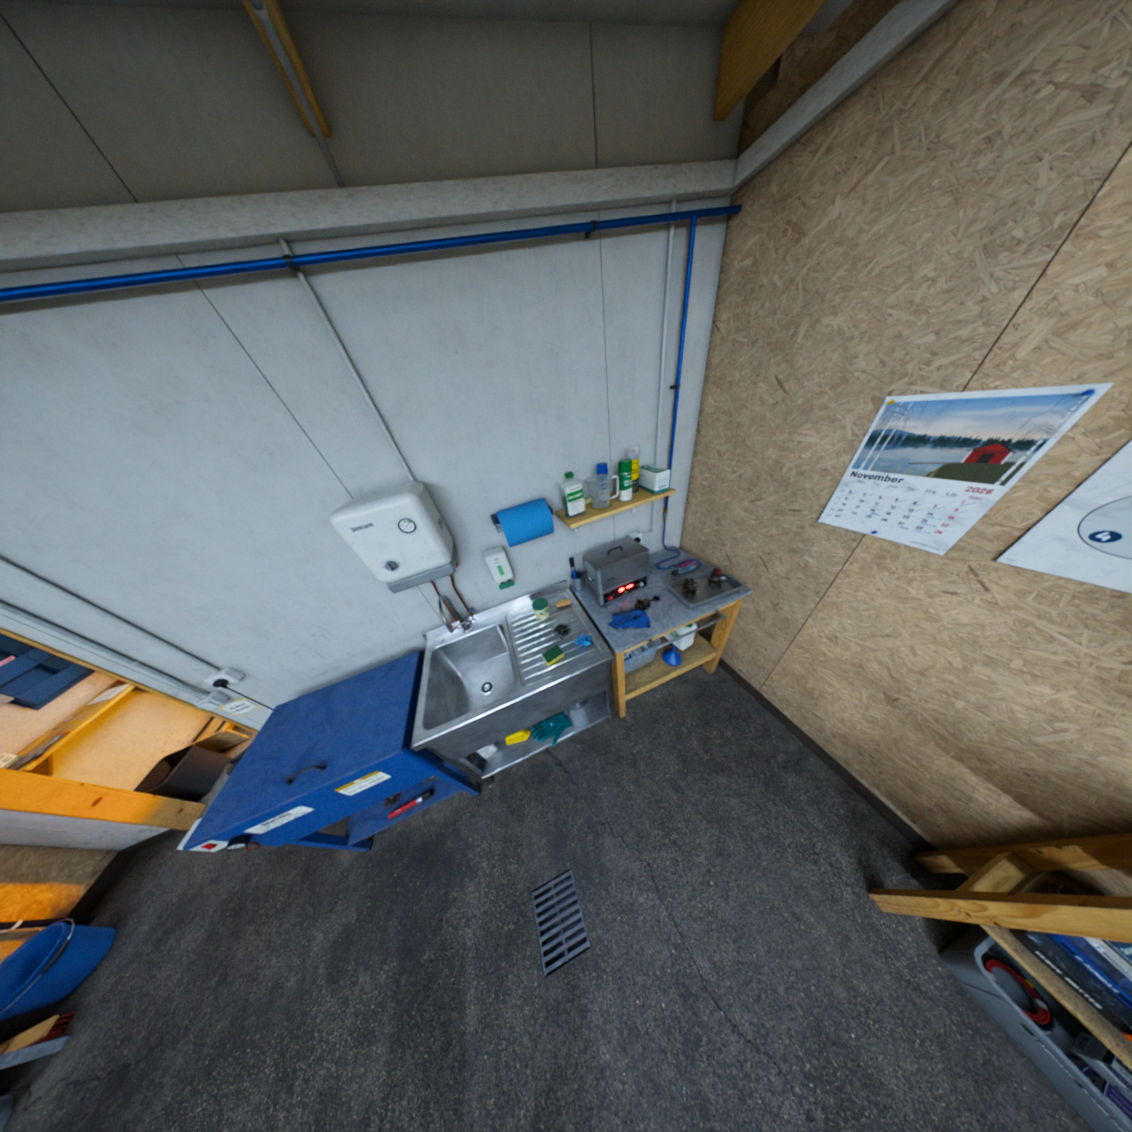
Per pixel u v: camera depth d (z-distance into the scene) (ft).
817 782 4.038
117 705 5.559
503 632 4.771
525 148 2.177
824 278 2.381
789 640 4.017
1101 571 1.700
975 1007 2.532
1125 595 1.662
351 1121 2.675
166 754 5.967
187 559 2.902
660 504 4.869
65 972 3.719
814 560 3.289
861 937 2.939
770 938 3.044
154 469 2.449
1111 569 1.670
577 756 4.988
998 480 1.928
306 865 4.452
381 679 3.990
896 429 2.291
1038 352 1.650
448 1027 2.990
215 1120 2.819
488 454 3.374
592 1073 2.633
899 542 2.523
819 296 2.449
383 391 2.698
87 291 1.799
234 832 2.852
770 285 2.752
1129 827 1.929
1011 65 1.456
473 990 3.153
